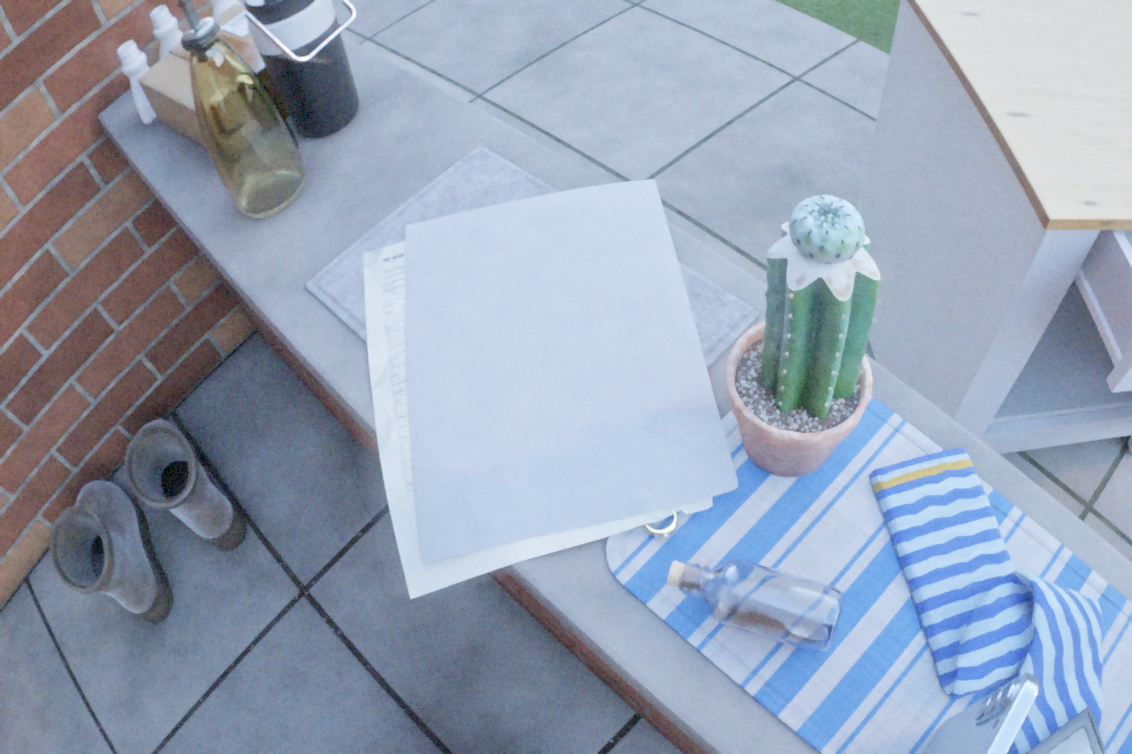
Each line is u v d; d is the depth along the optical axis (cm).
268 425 120.9
